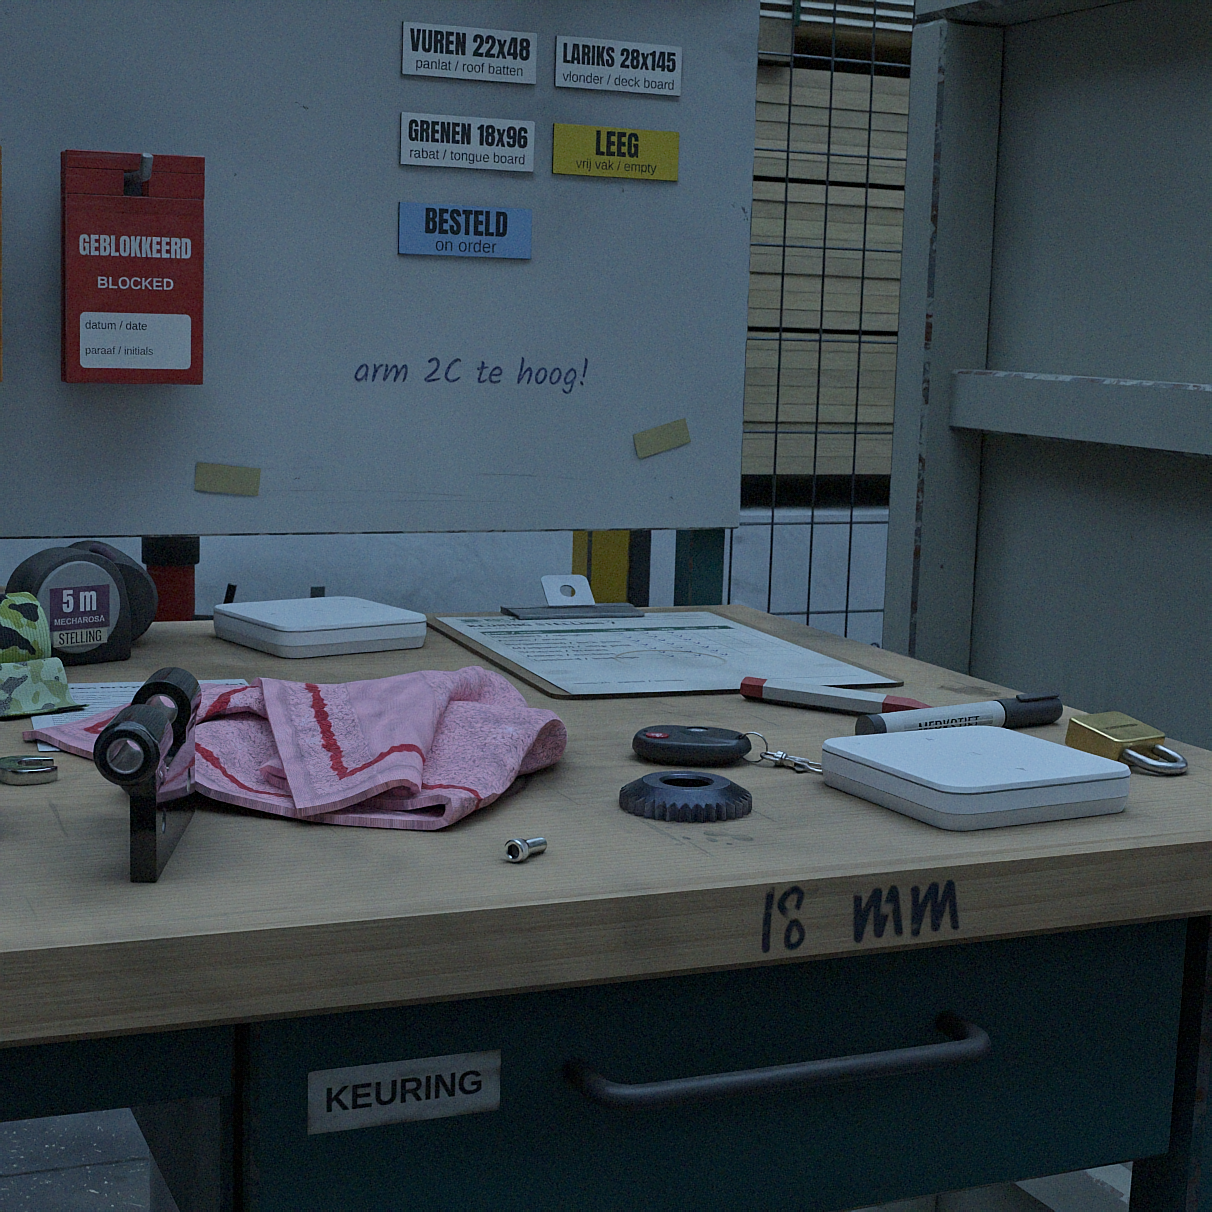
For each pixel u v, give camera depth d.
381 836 0.837
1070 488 1.890
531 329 1.457
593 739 1.045
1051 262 1.907
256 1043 0.767
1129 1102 0.943
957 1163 0.908
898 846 0.847
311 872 0.780
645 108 1.467
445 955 0.749
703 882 0.790
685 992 0.838
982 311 1.995
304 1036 0.774
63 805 0.870
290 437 1.398
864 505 3.869
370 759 0.875
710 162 1.494
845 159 3.640
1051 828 0.886
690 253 1.498
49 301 1.320
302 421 1.399
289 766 0.884
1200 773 1.007
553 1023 0.816
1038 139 1.920
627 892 0.777
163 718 0.772
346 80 1.377
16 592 1.193
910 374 2.005
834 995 0.868
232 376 1.375
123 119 1.322
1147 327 1.779
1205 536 1.716
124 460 1.354
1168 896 0.883
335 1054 0.780
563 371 1.471
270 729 0.931
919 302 1.985
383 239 1.404
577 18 1.436
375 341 1.412
